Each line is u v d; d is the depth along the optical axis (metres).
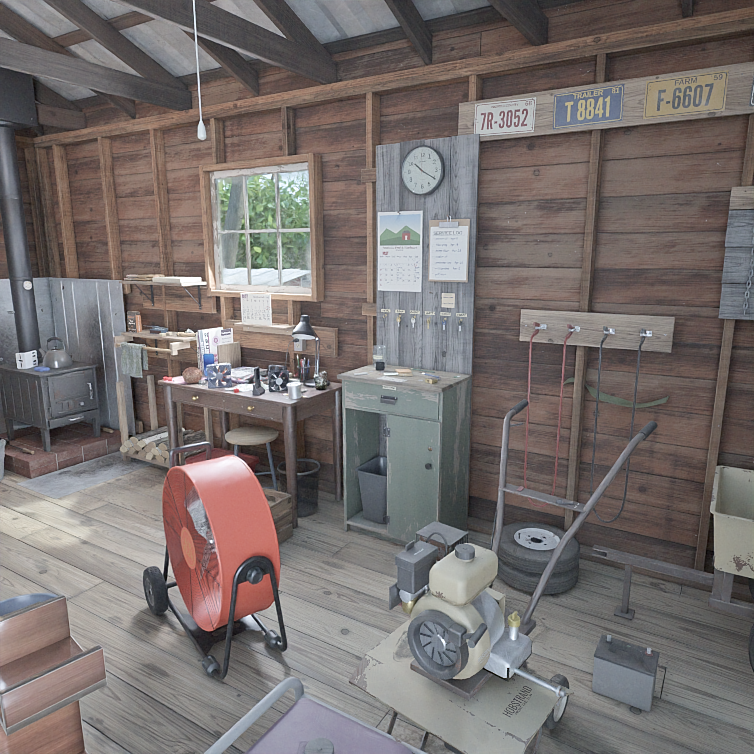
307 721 1.358
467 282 3.064
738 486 2.495
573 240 2.870
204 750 1.881
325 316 3.746
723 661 2.286
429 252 3.131
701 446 2.736
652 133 2.612
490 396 3.248
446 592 1.545
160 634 2.451
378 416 3.506
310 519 3.501
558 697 1.639
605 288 2.833
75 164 4.807
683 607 2.632
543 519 3.213
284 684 1.433
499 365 3.186
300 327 3.307
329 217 3.595
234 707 2.057
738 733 1.945
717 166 2.507
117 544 3.205
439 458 2.916
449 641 1.533
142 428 4.877
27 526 3.416
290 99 3.481
